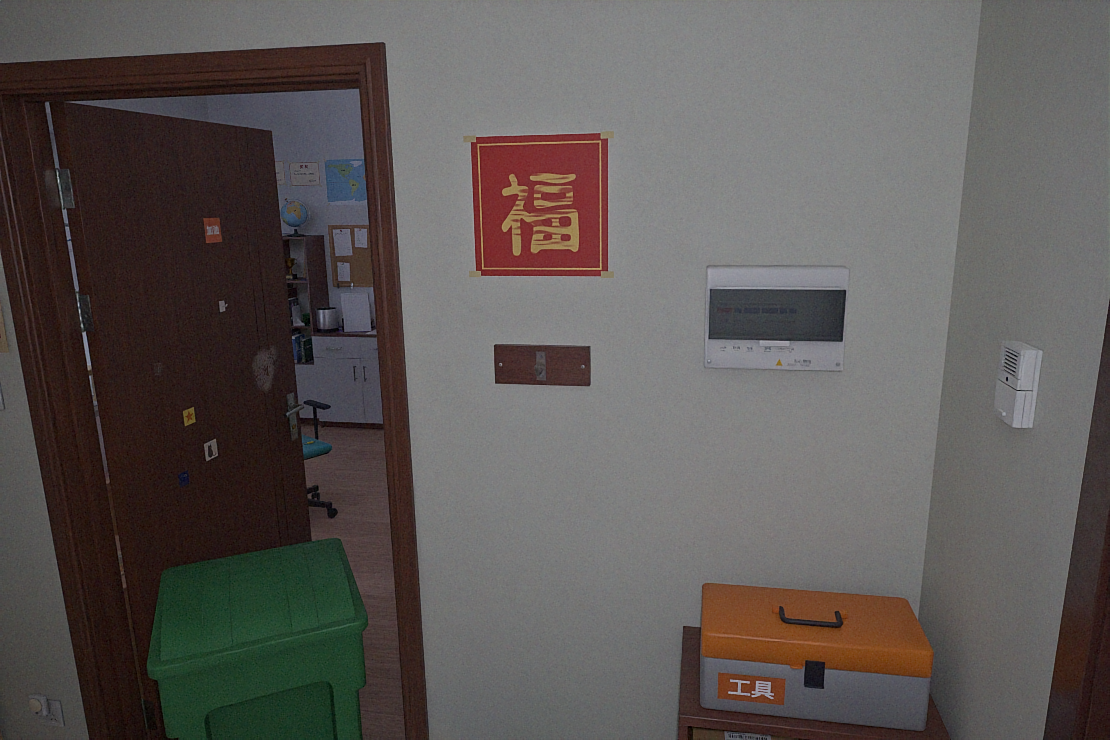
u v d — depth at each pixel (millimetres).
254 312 2719
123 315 2130
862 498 1644
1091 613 929
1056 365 1063
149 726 2337
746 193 1546
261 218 2740
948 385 1521
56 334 1976
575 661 1867
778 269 1505
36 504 2064
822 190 1518
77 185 1966
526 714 1929
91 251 2016
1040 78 1140
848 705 1421
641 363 1666
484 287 1693
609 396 1697
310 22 1629
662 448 1702
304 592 1910
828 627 1451
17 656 2204
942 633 1516
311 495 4566
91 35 1727
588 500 1763
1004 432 1237
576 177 1600
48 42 1751
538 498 1786
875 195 1502
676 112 1535
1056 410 1059
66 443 2017
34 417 1978
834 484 1649
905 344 1556
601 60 1539
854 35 1445
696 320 1623
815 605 1530
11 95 1819
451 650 1926
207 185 2452
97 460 2122
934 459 1598
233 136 2571
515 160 1615
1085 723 957
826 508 1664
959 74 1428
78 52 1743
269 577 1975
